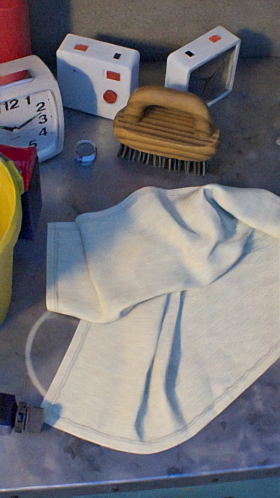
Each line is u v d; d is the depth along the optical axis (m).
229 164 0.890
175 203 0.848
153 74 0.968
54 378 0.734
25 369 0.740
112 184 0.868
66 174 0.873
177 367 0.745
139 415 0.716
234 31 0.962
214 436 0.709
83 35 0.944
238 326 0.772
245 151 0.902
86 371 0.739
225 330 0.769
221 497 0.781
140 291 0.767
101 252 0.808
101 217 0.840
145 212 0.832
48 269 0.802
